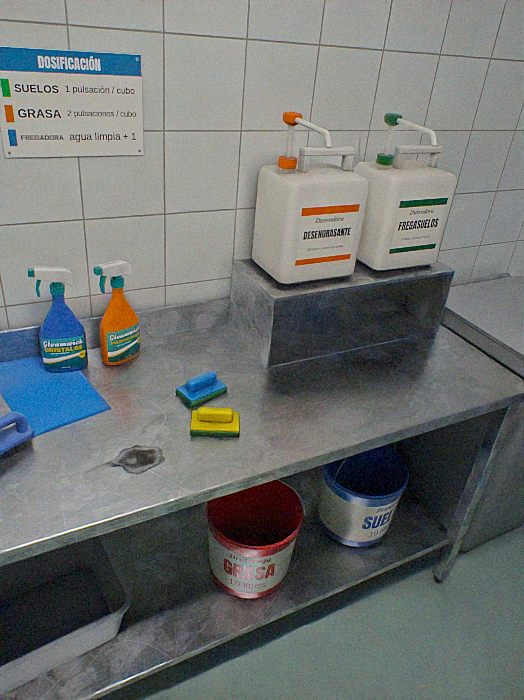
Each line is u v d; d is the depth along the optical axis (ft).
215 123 4.386
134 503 3.385
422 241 5.082
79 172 4.098
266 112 4.537
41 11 3.506
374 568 5.573
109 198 4.297
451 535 5.962
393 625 5.855
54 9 3.532
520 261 7.145
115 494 3.433
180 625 4.881
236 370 4.735
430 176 4.782
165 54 3.966
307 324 5.517
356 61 4.679
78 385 4.336
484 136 5.774
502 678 5.473
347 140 5.029
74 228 4.288
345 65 4.651
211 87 4.231
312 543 5.770
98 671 4.487
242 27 4.116
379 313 5.870
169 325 5.080
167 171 4.402
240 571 4.916
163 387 4.433
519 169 6.270
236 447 3.900
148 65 3.950
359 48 4.632
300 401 4.434
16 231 4.101
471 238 6.482
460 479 6.409
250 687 5.189
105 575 5.000
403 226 4.877
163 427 4.015
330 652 5.545
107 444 3.810
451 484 6.570
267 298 4.540
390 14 4.608
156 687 5.116
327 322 5.592
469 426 6.087
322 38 4.442
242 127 4.506
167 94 4.109
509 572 6.568
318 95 4.674
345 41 4.544
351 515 5.509
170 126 4.236
